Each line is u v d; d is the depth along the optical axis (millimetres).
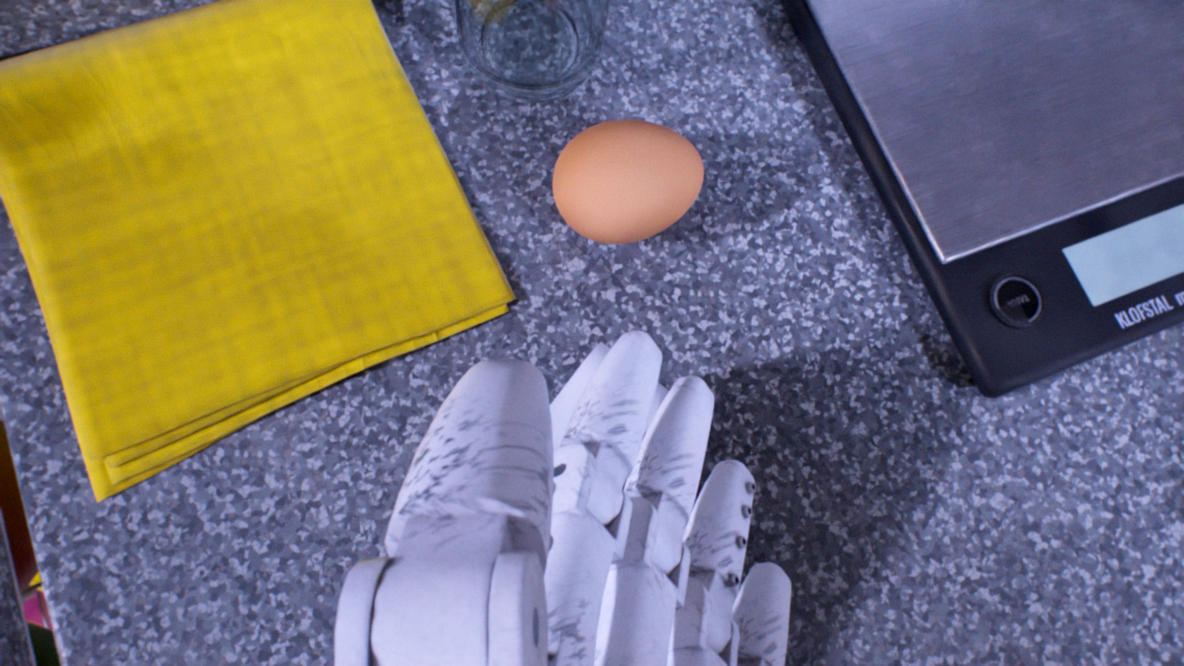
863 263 352
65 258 317
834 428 332
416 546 74
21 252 322
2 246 322
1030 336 333
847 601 314
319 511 306
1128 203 353
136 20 341
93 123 330
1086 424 342
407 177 340
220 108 339
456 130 351
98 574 294
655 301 339
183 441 306
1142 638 321
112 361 308
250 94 343
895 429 334
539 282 337
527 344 330
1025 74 361
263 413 311
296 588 298
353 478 310
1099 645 318
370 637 68
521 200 346
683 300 340
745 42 376
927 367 342
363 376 321
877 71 355
